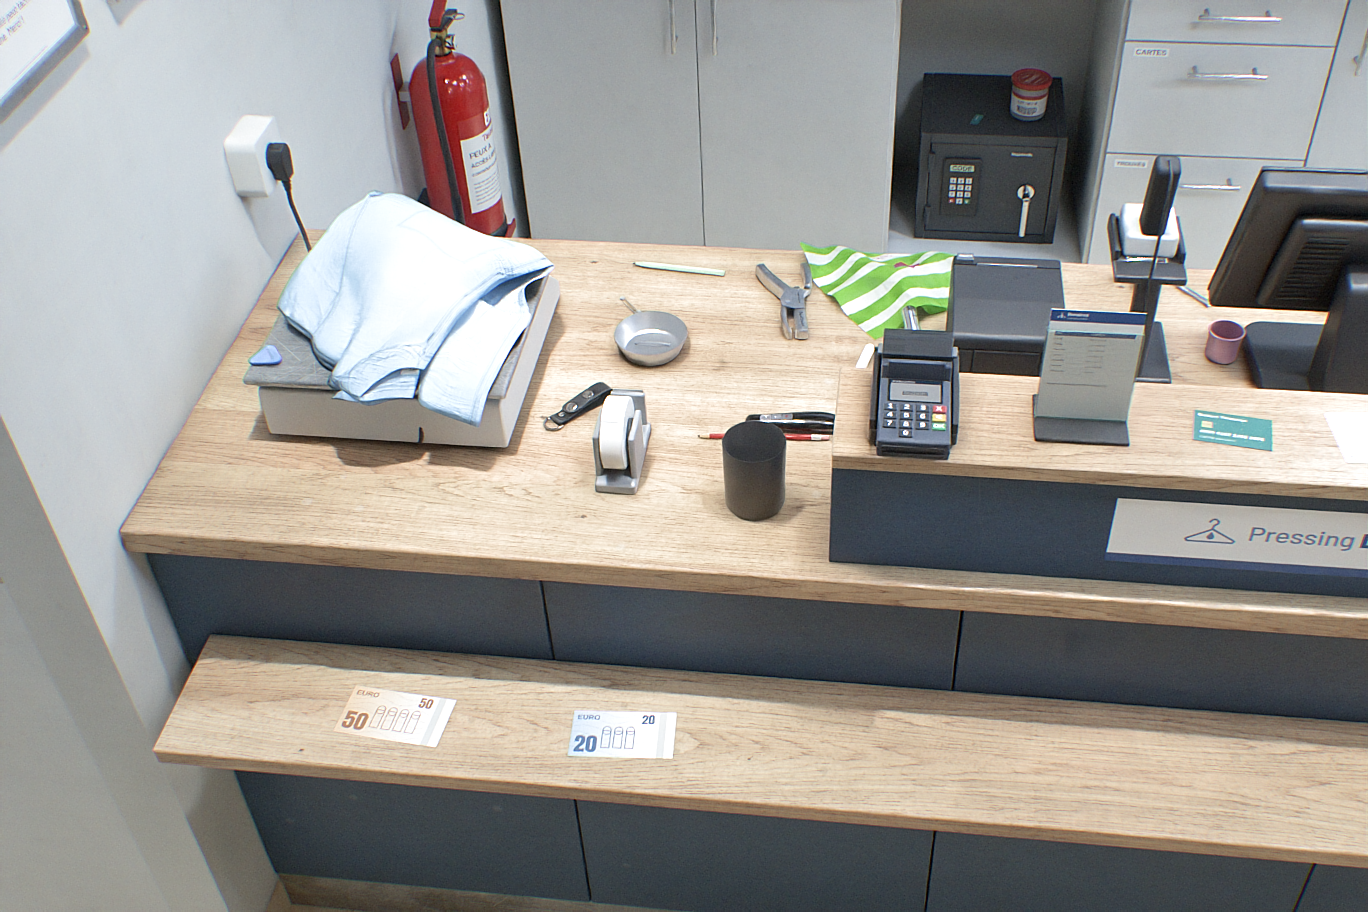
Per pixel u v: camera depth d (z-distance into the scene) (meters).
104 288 1.799
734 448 1.848
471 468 1.930
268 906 2.419
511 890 2.375
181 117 1.965
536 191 3.662
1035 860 2.147
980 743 1.851
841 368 1.769
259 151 2.106
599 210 3.677
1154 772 1.811
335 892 2.457
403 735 1.882
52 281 1.686
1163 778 1.804
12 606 1.890
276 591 1.947
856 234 3.634
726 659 1.930
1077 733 1.858
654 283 2.232
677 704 1.909
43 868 2.329
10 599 1.881
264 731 1.894
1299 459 1.627
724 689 1.926
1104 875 2.151
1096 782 1.803
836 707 1.899
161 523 1.867
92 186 1.758
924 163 3.598
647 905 2.356
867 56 3.317
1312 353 2.023
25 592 1.804
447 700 1.922
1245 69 3.231
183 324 2.006
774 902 2.306
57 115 1.676
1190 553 1.704
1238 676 1.834
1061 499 1.673
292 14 2.301
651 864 2.276
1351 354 1.871
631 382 2.055
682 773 1.828
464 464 1.936
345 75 2.535
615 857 2.275
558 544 1.821
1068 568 1.745
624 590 1.864
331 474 1.928
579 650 1.953
